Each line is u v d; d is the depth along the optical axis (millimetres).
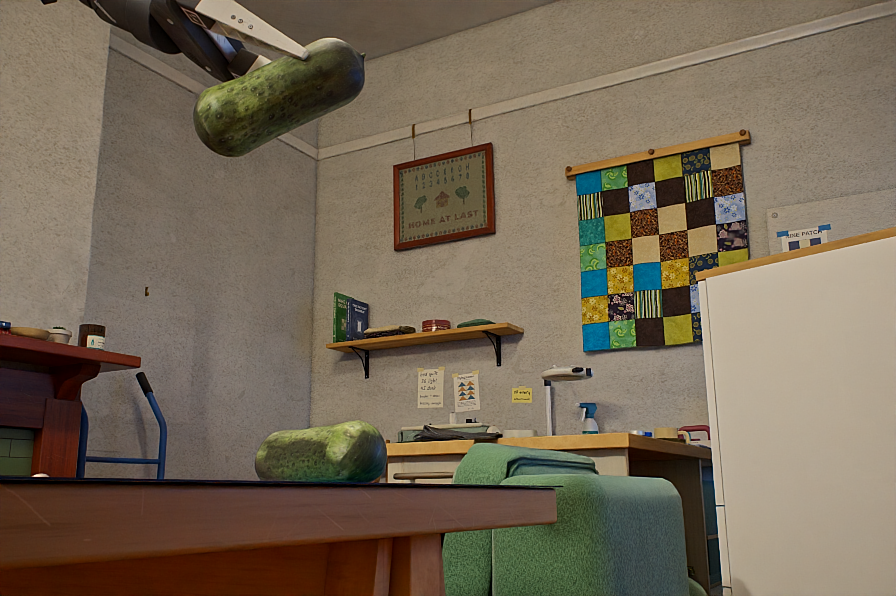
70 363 2382
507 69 3794
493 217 3649
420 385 3697
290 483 442
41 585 804
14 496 309
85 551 333
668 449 1986
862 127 2987
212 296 3501
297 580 657
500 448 1132
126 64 3244
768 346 1642
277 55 4082
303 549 659
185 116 3488
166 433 2885
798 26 3145
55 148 2550
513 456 1113
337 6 3755
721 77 3284
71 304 2534
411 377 3730
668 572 1212
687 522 2314
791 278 1626
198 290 3435
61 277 2515
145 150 3276
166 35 729
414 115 4010
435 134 3926
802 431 1567
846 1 3101
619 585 1010
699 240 3162
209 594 698
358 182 4103
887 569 1422
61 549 324
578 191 3458
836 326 1547
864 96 3004
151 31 714
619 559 1023
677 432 2776
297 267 4021
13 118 2438
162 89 3393
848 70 3049
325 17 3841
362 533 496
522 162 3660
